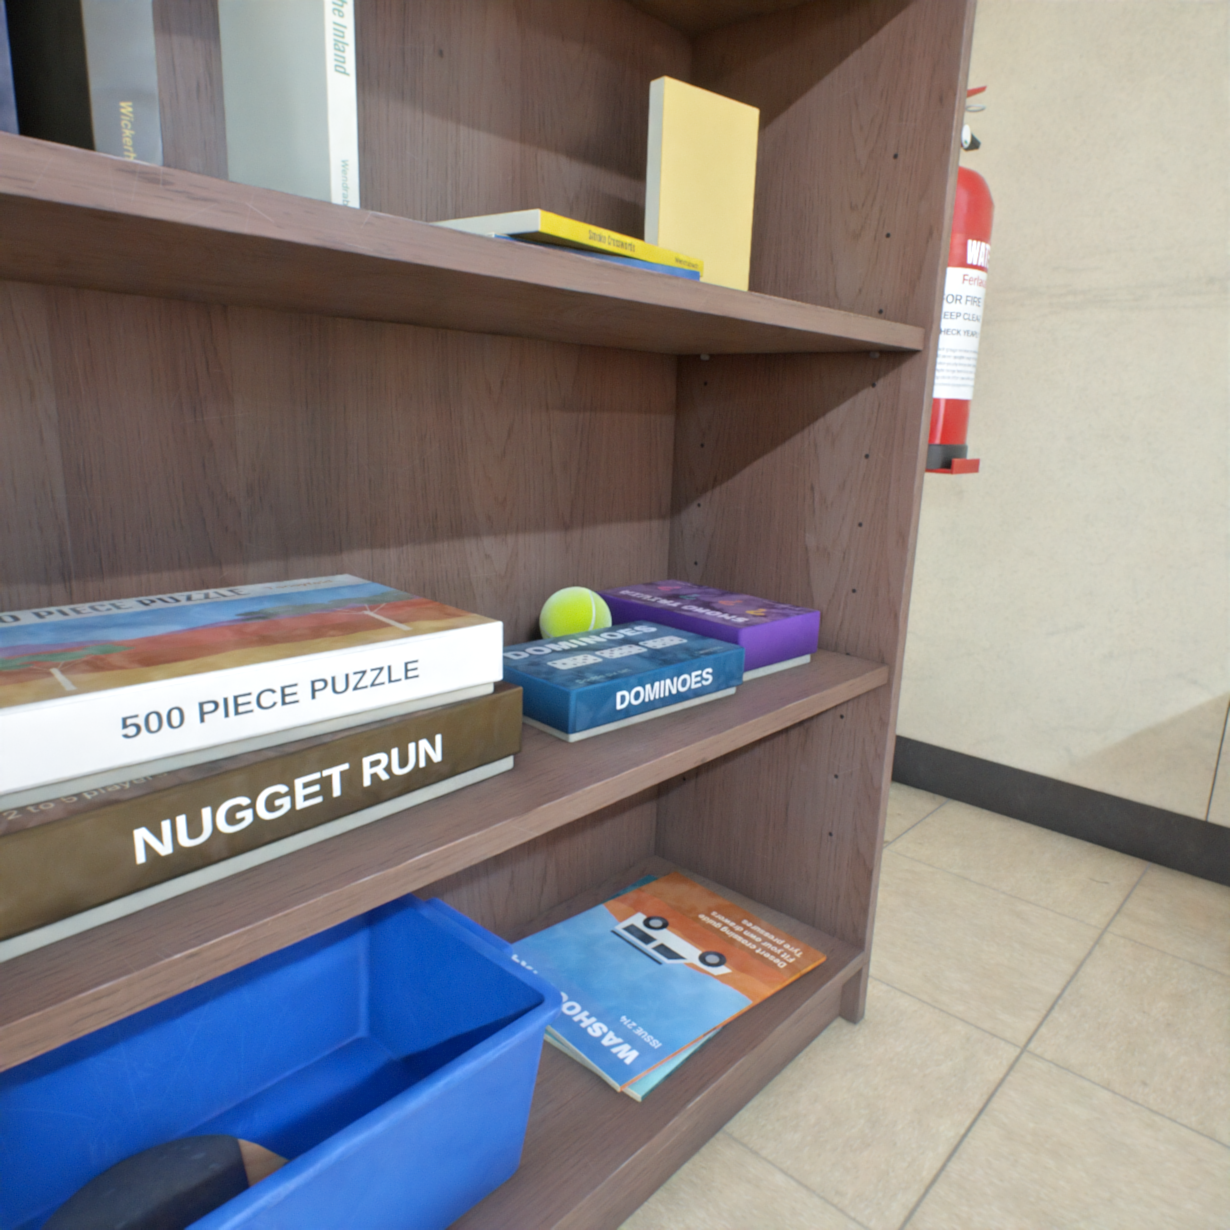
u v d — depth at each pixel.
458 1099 0.552
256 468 0.636
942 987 0.996
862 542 0.843
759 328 0.632
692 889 0.990
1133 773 1.301
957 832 1.373
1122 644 1.286
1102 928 1.124
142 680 0.399
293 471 0.657
